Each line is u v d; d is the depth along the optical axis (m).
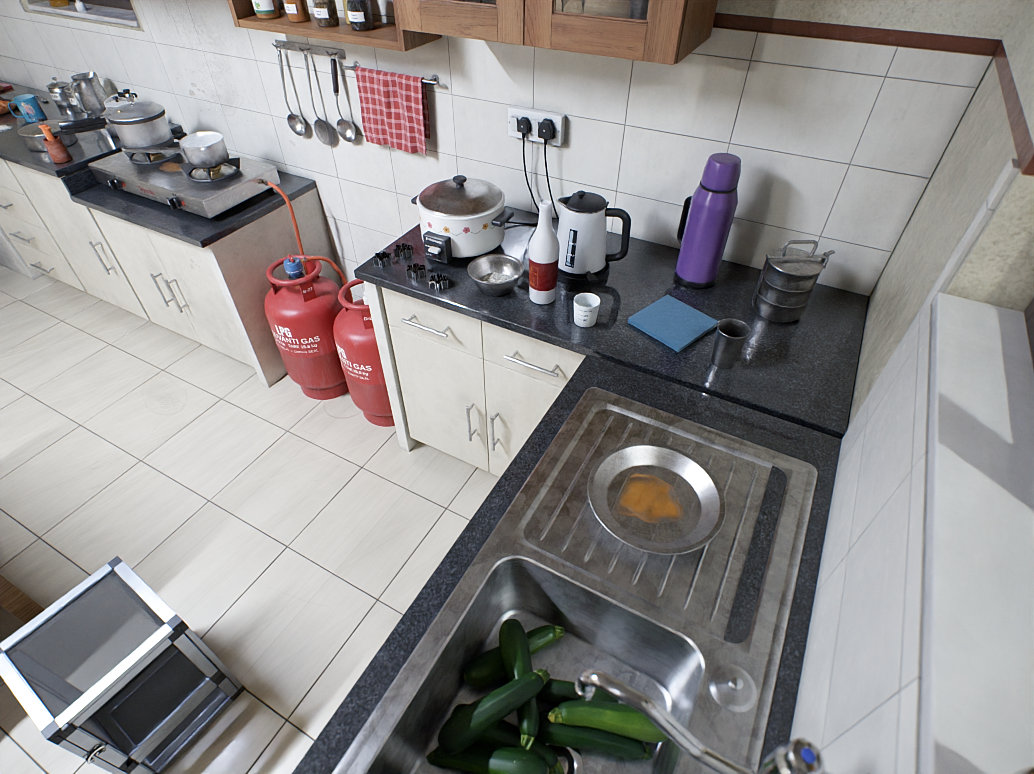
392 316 1.826
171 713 1.446
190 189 2.128
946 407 0.707
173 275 2.398
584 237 1.559
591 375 1.361
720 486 1.089
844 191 1.467
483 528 1.055
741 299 1.588
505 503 1.096
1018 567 0.549
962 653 0.491
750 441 1.207
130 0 2.314
